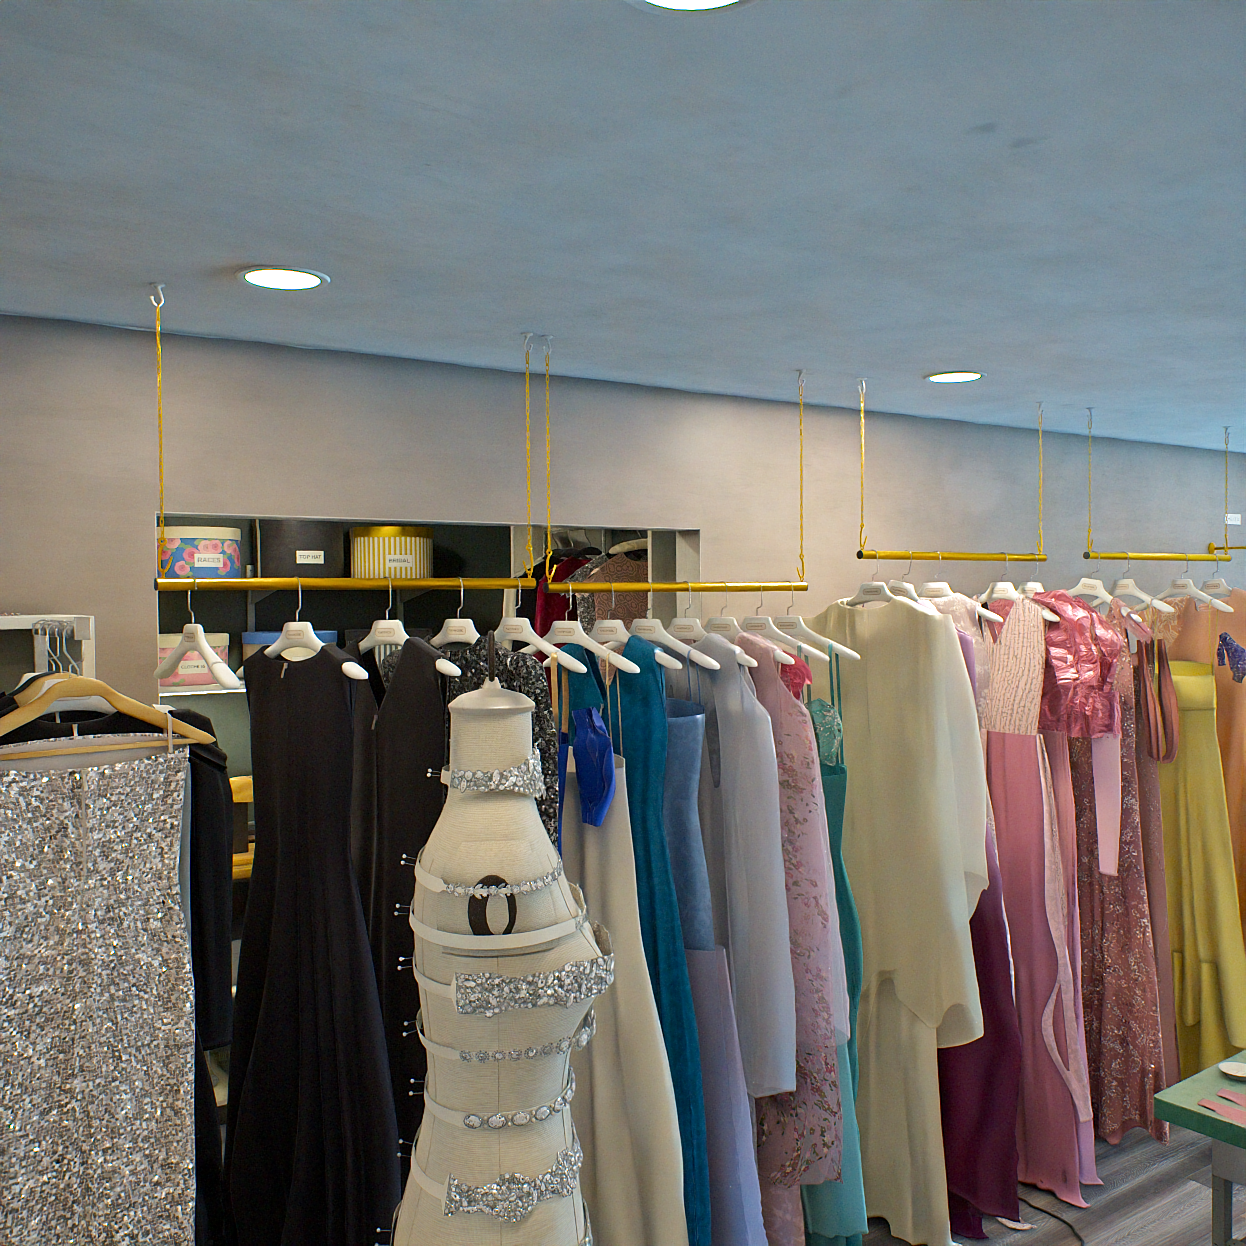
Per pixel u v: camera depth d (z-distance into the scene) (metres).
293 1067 2.505
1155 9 1.271
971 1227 3.444
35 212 1.901
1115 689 3.966
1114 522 4.822
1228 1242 2.664
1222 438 4.859
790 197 1.862
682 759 2.948
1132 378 3.472
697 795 2.942
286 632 2.518
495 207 1.897
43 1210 1.894
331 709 2.412
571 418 3.364
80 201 1.851
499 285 2.372
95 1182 1.942
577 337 2.855
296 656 4.422
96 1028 1.942
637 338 2.872
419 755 2.535
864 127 1.585
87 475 2.655
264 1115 2.514
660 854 2.866
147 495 2.727
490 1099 1.427
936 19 1.289
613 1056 2.824
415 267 2.237
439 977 1.415
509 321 2.683
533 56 1.368
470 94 1.470
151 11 1.256
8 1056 1.858
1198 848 4.275
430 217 1.944
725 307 2.570
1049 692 3.801
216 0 1.234
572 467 3.368
